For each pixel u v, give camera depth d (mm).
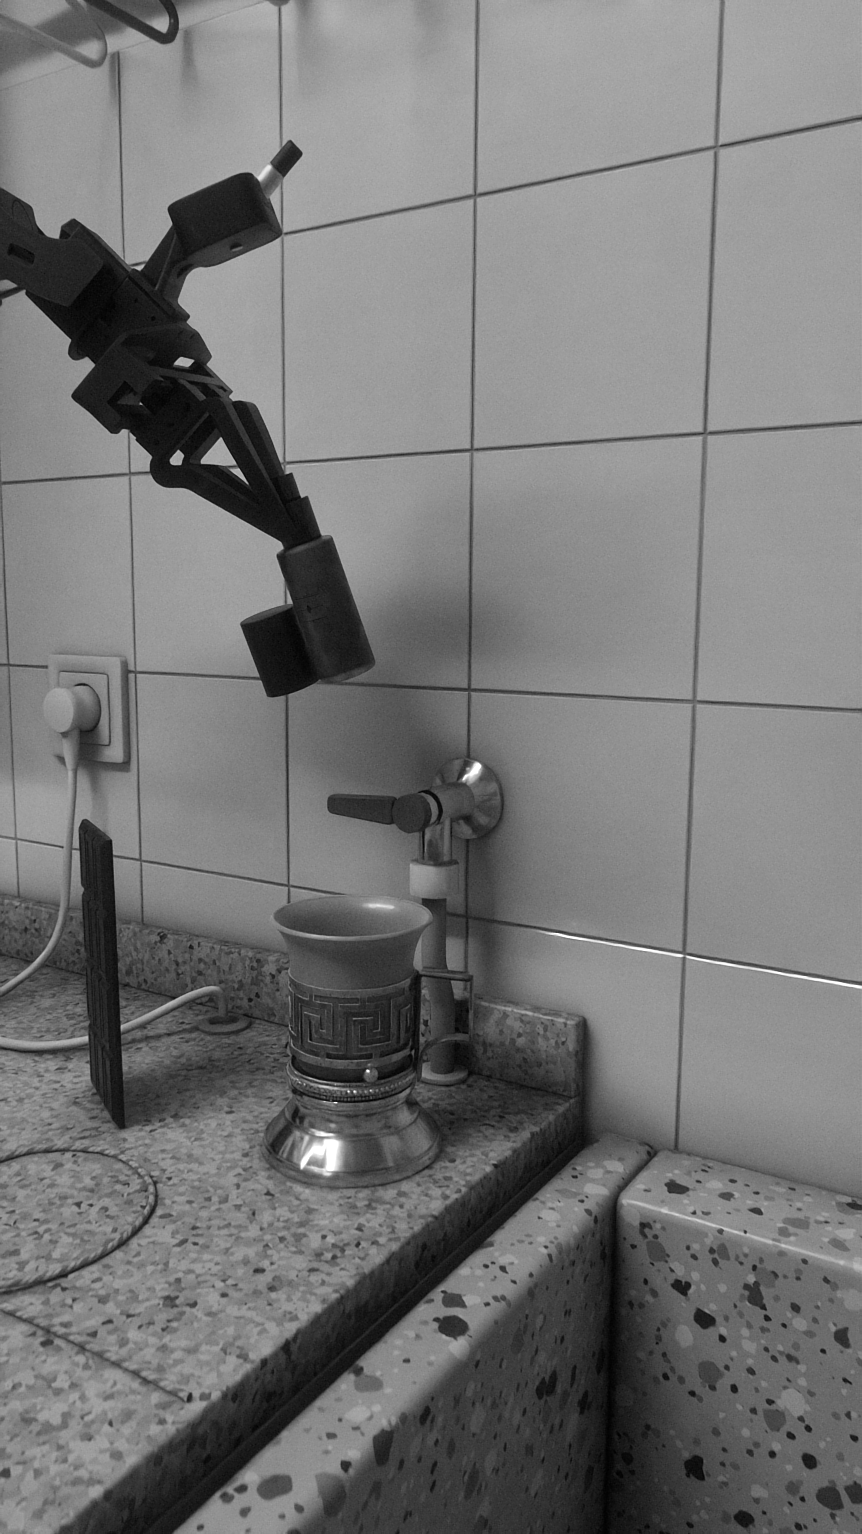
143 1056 788
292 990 639
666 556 669
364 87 737
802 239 610
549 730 722
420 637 763
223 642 854
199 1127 683
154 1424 437
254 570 830
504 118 690
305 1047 632
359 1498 448
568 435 692
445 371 731
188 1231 570
